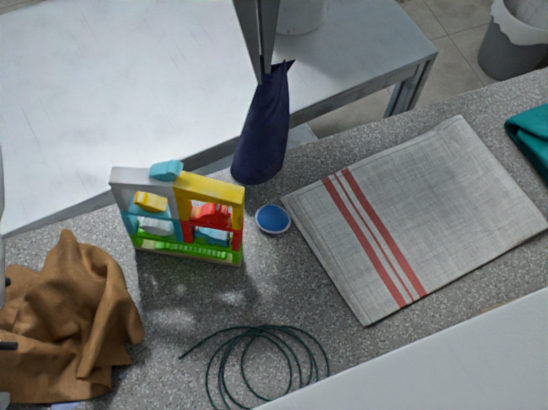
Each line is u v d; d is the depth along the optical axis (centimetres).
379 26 114.6
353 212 82.5
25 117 100.8
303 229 81.2
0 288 52.9
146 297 76.0
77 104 102.6
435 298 77.9
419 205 83.6
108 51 108.4
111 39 109.7
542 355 29.3
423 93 209.7
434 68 215.3
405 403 27.9
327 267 78.8
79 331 71.4
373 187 84.4
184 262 78.4
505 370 28.8
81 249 76.3
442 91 210.5
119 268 70.8
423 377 28.5
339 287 77.6
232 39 111.2
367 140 88.9
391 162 86.4
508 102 93.7
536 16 208.6
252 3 62.5
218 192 62.1
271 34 65.2
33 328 70.4
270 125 73.5
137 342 69.8
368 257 79.4
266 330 74.0
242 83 106.5
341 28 113.9
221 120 102.6
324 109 109.2
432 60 114.3
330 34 113.0
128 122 101.4
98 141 99.3
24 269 76.4
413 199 84.0
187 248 77.1
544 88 95.3
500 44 200.3
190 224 68.9
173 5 114.4
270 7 63.4
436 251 80.4
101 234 79.7
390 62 110.6
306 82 107.4
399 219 82.4
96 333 66.0
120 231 80.0
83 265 73.2
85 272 71.8
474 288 78.8
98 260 71.2
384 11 116.6
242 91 105.7
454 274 79.1
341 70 109.1
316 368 72.4
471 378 28.6
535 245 82.2
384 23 115.1
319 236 80.4
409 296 77.3
